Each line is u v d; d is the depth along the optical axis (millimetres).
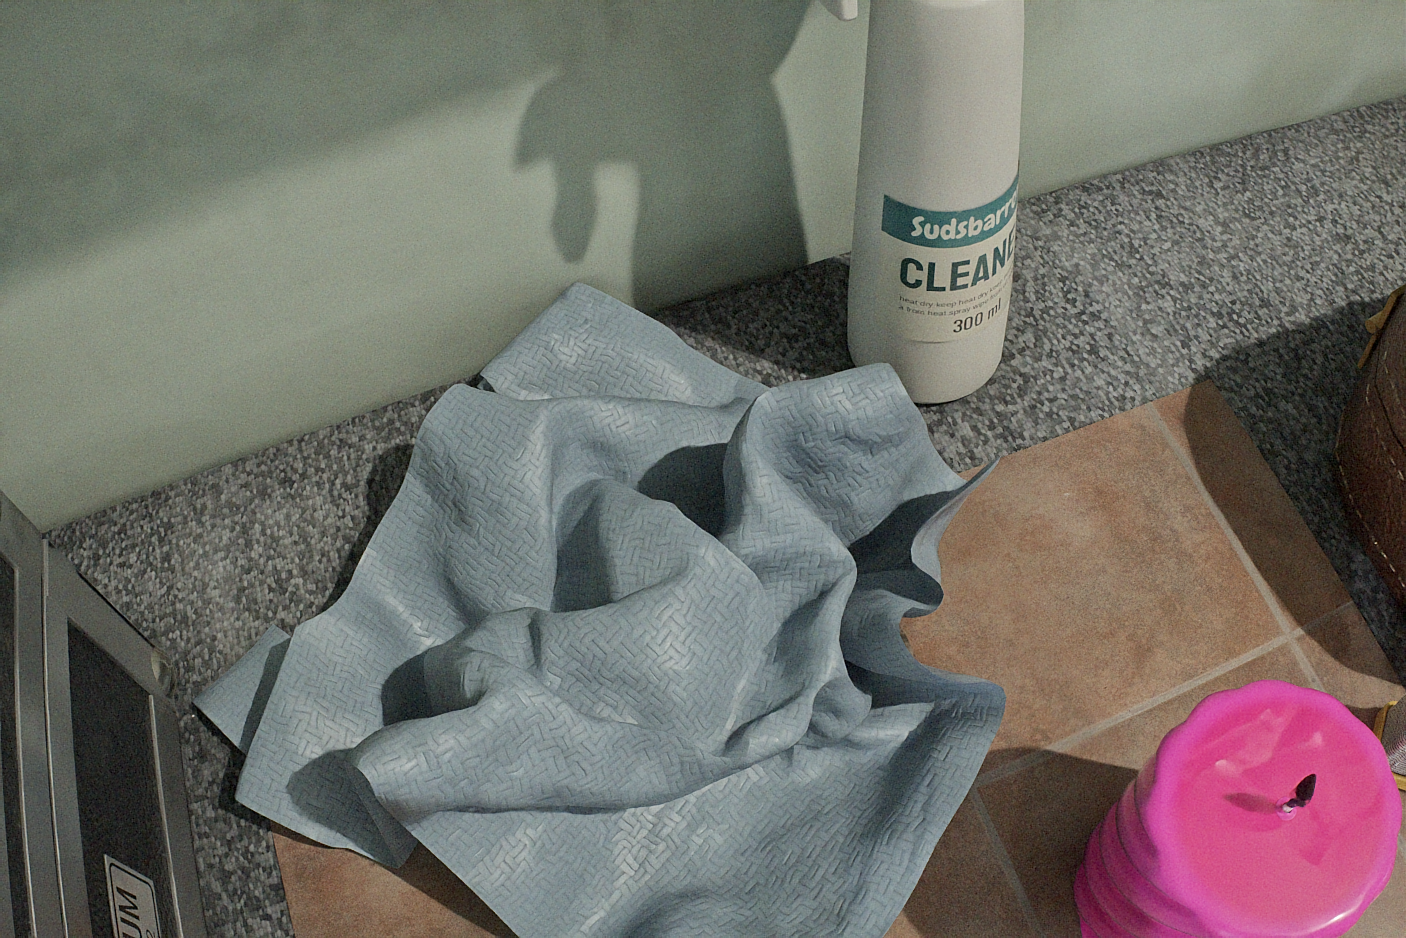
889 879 324
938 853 353
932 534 368
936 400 438
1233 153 507
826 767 368
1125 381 443
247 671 399
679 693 332
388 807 294
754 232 469
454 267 430
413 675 394
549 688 311
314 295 415
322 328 429
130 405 421
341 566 428
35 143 319
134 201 352
